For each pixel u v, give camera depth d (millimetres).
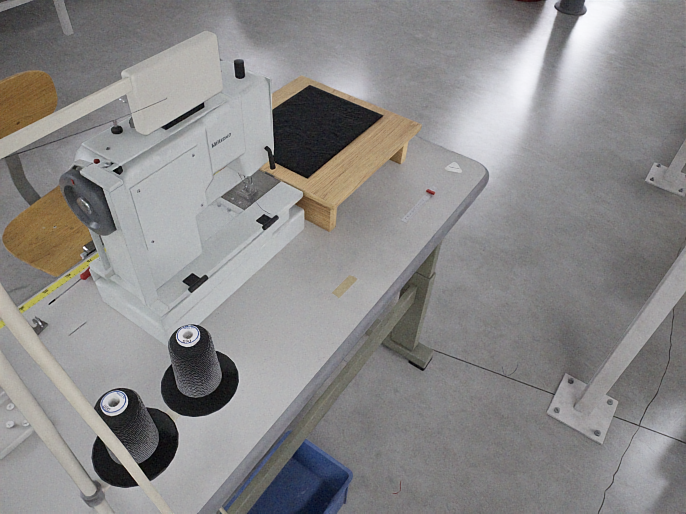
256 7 3767
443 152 1420
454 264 2224
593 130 2931
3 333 989
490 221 2408
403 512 1563
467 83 3204
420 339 1968
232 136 921
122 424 628
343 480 1522
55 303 1039
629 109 3091
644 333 1468
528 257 2270
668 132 2951
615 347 1578
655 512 1595
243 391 933
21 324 227
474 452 1693
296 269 1124
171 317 934
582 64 3426
